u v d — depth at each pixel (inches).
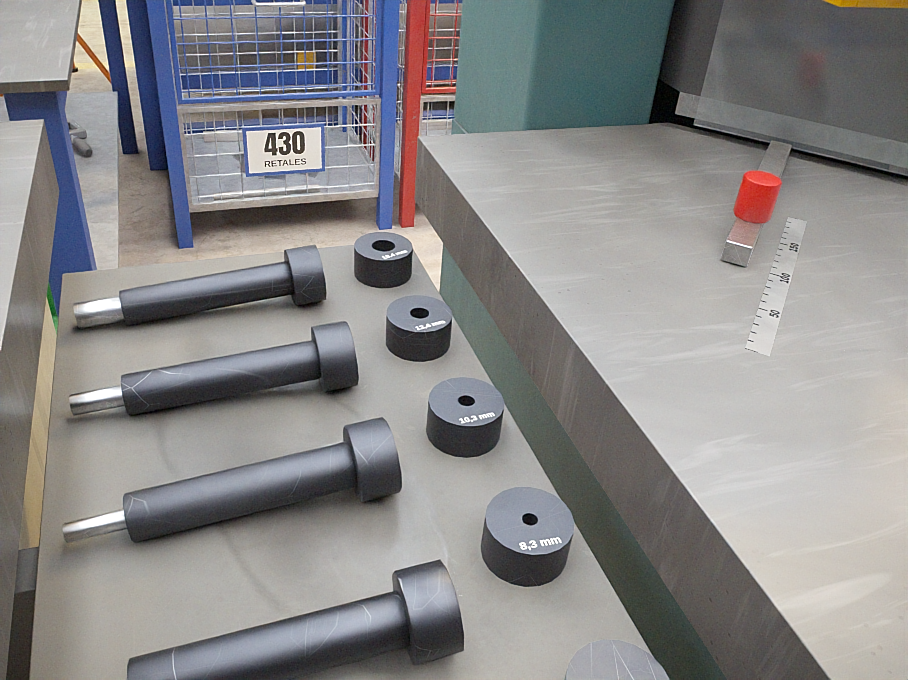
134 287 23.26
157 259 86.90
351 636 13.33
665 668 23.80
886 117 26.66
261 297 22.37
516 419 32.64
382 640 13.47
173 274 23.98
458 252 24.55
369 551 16.16
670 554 15.19
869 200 25.53
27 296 18.01
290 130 85.65
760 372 17.42
